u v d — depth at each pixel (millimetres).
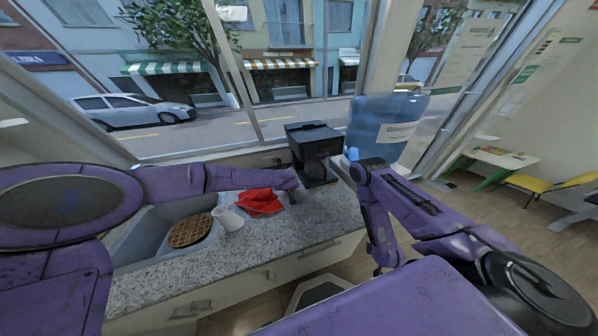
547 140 1332
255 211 520
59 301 110
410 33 606
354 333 115
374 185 333
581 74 1104
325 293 760
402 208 267
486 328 113
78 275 119
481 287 153
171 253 437
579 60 1095
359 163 360
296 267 694
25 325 99
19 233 99
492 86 1042
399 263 383
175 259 423
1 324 93
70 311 113
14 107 405
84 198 121
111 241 486
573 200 1312
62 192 114
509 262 166
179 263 412
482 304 125
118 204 137
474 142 1597
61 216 111
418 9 556
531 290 145
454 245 189
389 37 591
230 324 830
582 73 1100
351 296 136
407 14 555
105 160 567
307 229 482
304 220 513
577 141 1205
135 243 512
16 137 447
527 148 1450
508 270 160
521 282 151
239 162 777
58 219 110
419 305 127
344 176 724
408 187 286
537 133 1368
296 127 567
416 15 568
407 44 633
